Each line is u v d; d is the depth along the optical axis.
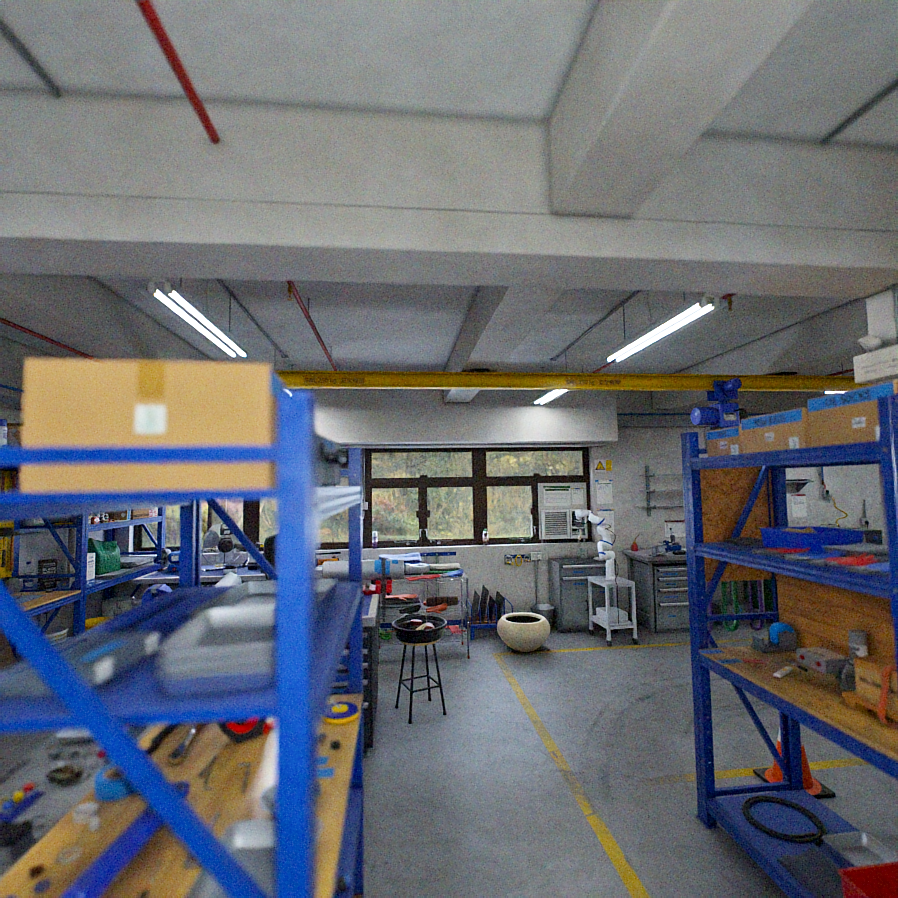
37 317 2.724
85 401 0.897
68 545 4.901
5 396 4.086
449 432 5.744
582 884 2.139
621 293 3.445
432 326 4.100
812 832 2.187
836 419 1.840
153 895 0.995
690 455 2.610
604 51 1.303
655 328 3.136
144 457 0.821
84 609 4.239
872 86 1.644
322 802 1.288
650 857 2.286
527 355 5.076
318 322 3.953
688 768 2.996
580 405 5.941
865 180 1.923
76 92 1.618
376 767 3.067
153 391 0.918
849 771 2.924
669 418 6.543
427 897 2.085
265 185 1.664
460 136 1.753
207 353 4.800
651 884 2.131
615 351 3.532
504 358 3.797
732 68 1.149
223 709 0.858
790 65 1.558
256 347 4.625
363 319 3.900
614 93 1.247
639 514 6.403
